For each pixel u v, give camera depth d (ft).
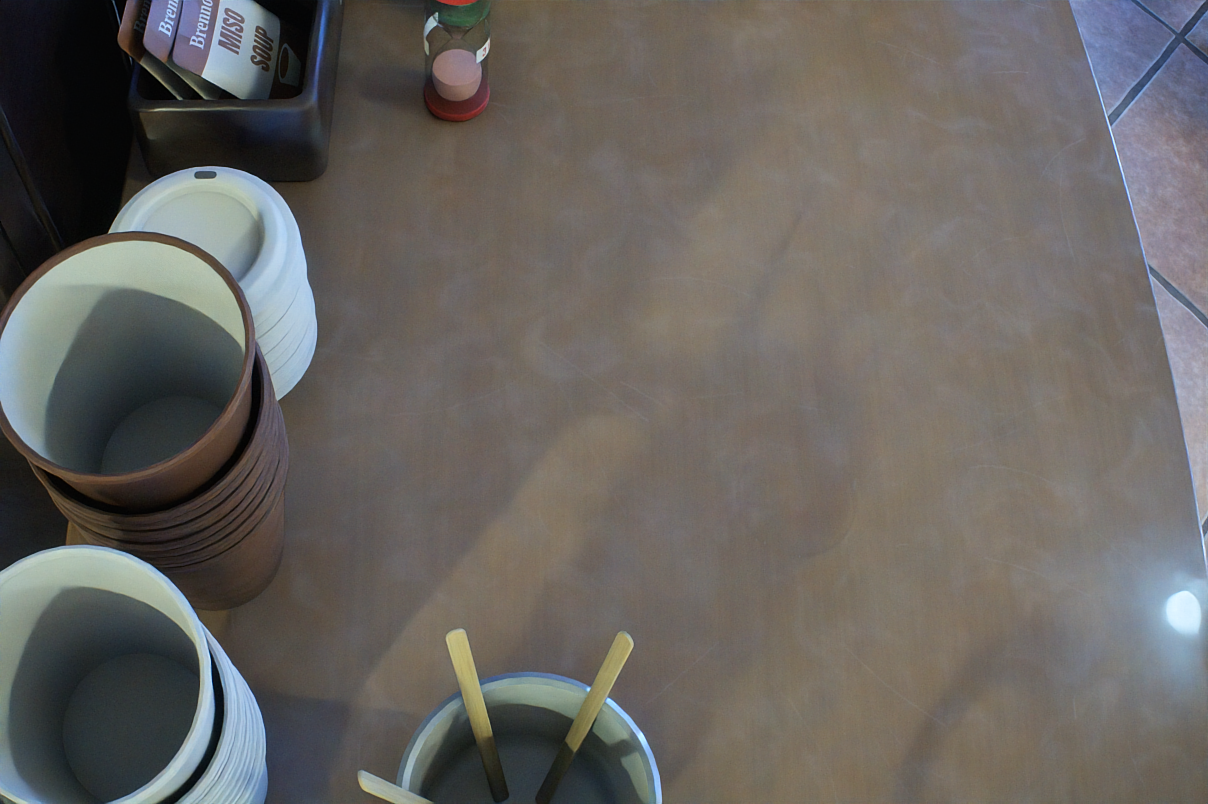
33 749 1.149
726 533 1.722
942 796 1.572
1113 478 1.781
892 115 2.046
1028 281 1.921
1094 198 2.001
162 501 1.223
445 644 1.640
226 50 1.816
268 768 1.557
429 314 1.845
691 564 1.701
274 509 1.396
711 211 1.943
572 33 2.083
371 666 1.622
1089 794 1.574
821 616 1.676
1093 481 1.777
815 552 1.715
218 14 1.825
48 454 1.245
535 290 1.869
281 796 1.543
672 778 1.576
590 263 1.893
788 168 1.986
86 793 1.200
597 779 1.537
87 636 1.219
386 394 1.788
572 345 1.834
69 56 1.837
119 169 2.168
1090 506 1.760
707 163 1.982
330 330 1.827
